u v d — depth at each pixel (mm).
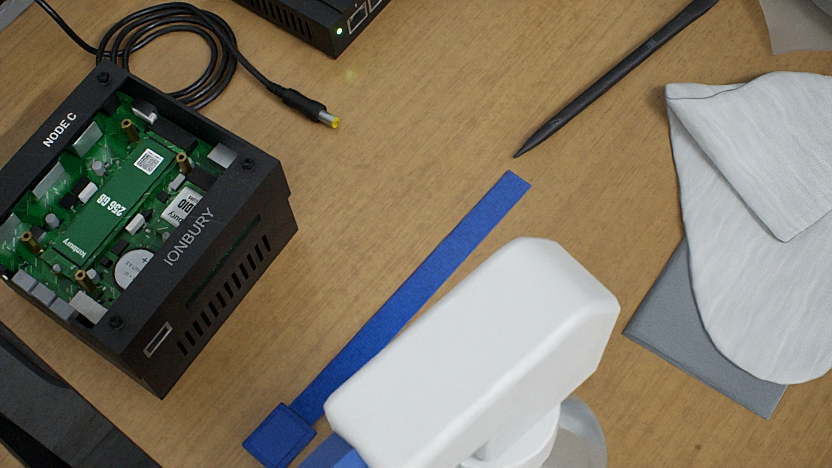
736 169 496
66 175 488
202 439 470
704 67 538
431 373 214
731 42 543
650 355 471
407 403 212
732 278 480
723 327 469
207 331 481
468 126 532
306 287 500
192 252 439
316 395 474
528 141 520
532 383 222
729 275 480
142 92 488
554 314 216
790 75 516
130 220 474
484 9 565
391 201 517
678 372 467
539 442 254
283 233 498
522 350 213
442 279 495
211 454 467
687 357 467
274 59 560
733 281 479
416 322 219
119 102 498
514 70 545
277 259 507
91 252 463
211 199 449
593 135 524
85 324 450
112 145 493
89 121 482
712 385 461
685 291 481
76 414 1084
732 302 474
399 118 538
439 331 217
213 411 476
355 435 211
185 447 469
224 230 444
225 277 470
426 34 560
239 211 447
